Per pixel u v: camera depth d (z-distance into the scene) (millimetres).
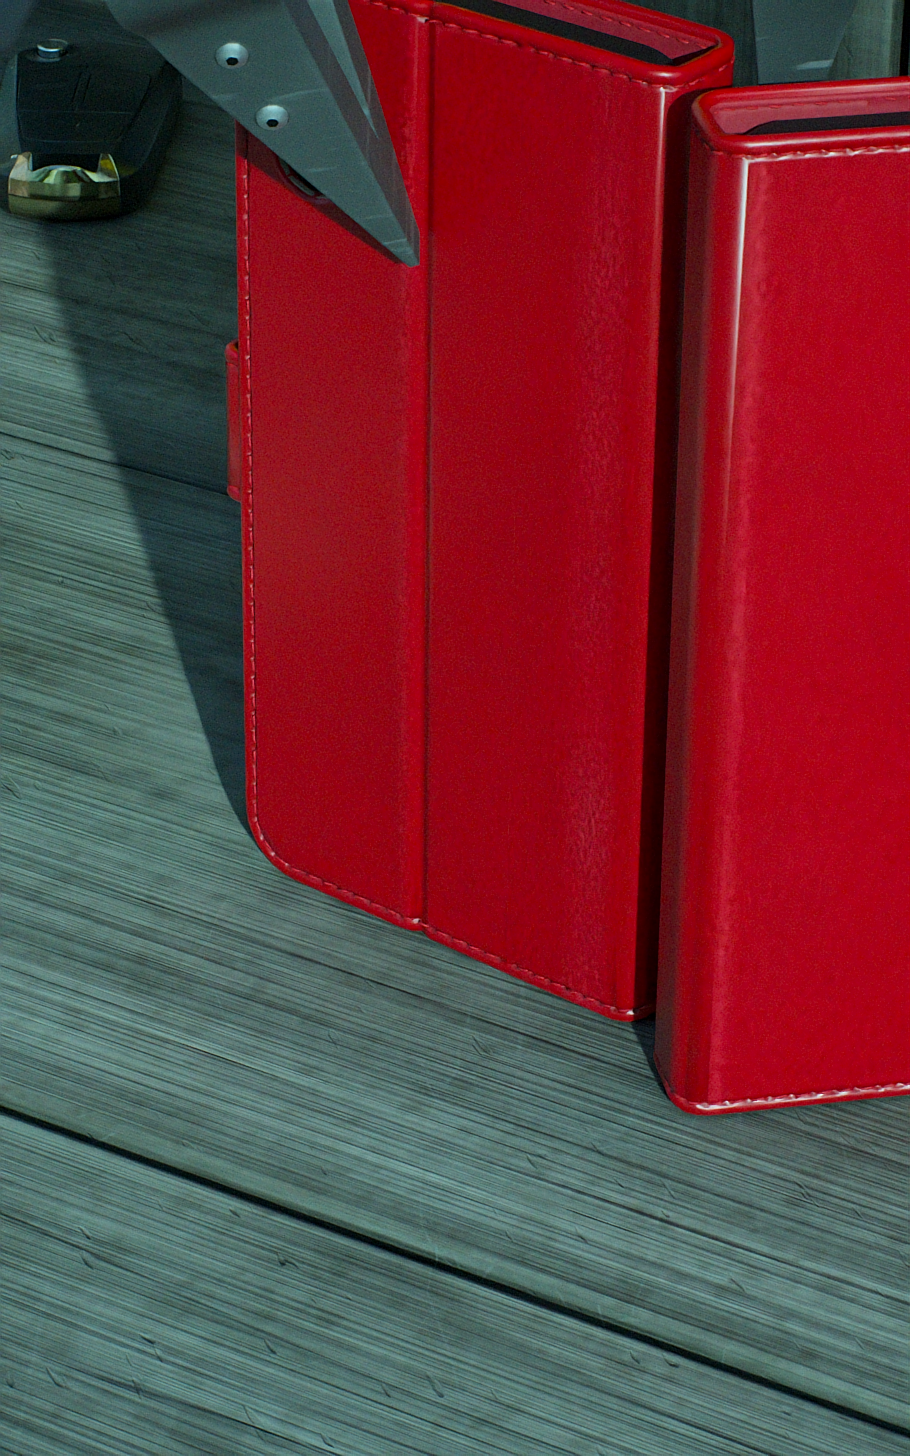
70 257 888
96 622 755
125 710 729
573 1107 631
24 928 671
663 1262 599
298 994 656
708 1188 614
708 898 609
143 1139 624
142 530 785
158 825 697
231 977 659
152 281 879
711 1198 612
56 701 731
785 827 605
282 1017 650
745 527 580
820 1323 588
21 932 670
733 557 582
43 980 658
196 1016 650
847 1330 587
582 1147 622
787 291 564
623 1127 627
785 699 595
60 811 701
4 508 792
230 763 714
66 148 903
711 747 597
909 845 611
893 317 569
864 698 597
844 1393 576
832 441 576
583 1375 578
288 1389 575
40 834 694
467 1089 634
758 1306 591
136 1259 599
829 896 613
